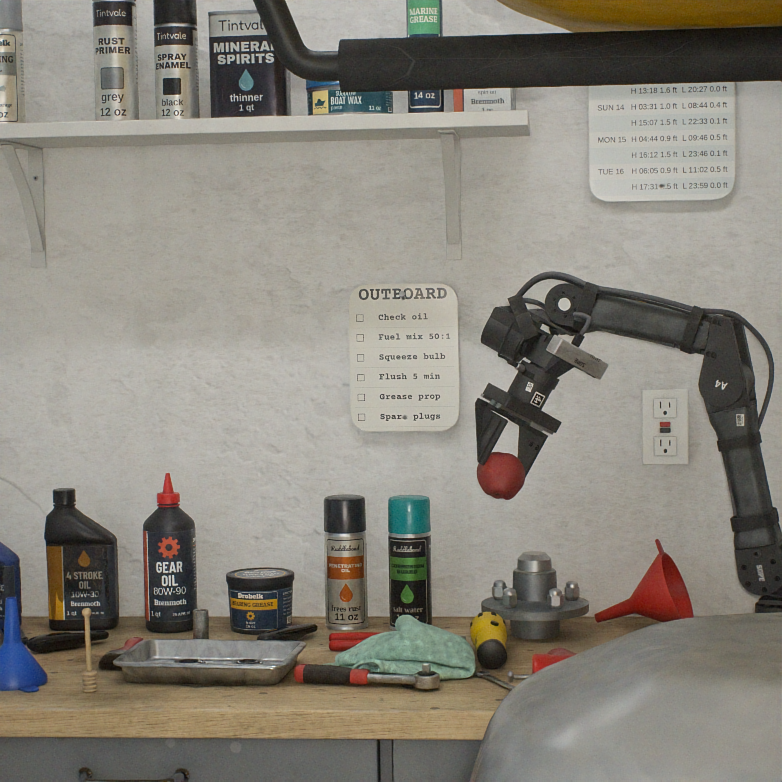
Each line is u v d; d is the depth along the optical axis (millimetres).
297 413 2816
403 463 2806
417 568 2695
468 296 2779
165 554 2707
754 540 2443
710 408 2456
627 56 1579
